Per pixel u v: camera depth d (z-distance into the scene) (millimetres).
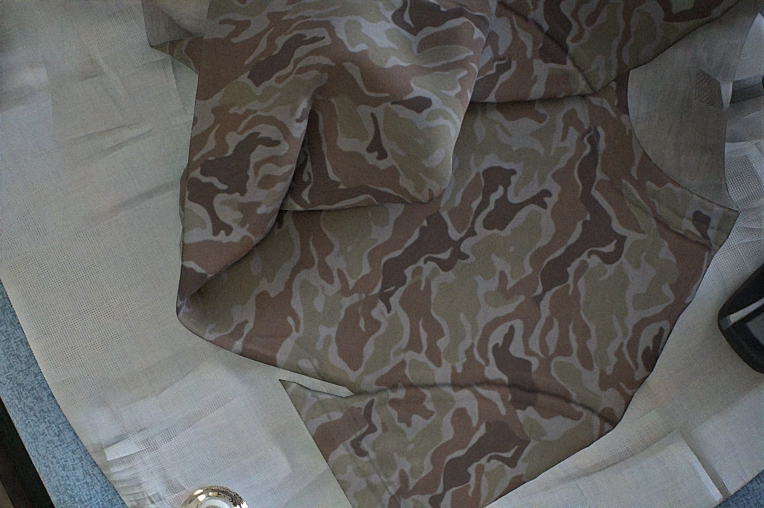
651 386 712
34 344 719
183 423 712
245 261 722
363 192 707
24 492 1581
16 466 1586
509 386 711
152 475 708
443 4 720
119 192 730
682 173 727
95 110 737
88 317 720
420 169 700
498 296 718
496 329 715
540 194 725
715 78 727
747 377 712
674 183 725
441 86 706
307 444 710
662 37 735
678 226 722
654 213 723
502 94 731
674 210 723
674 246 720
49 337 719
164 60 741
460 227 723
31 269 724
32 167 733
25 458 1587
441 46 713
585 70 733
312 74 698
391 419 709
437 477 704
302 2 720
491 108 733
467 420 708
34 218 729
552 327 715
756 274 707
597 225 723
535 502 704
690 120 728
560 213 724
